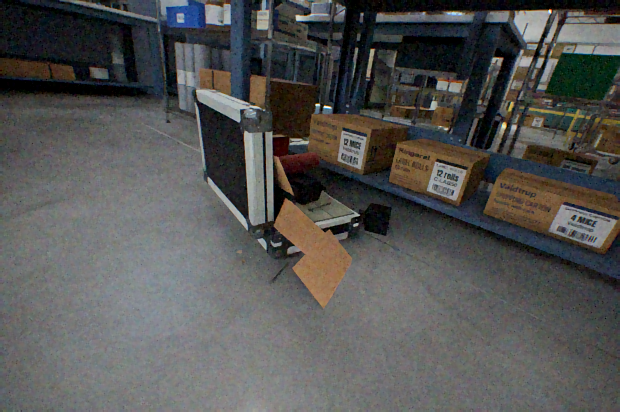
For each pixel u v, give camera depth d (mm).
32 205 872
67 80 2593
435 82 4246
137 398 428
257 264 762
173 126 2121
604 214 758
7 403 400
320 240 777
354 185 1464
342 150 1191
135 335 522
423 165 1013
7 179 1003
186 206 1004
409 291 747
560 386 548
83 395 422
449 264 895
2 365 444
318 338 572
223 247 811
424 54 1799
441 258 922
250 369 494
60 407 404
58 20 2743
